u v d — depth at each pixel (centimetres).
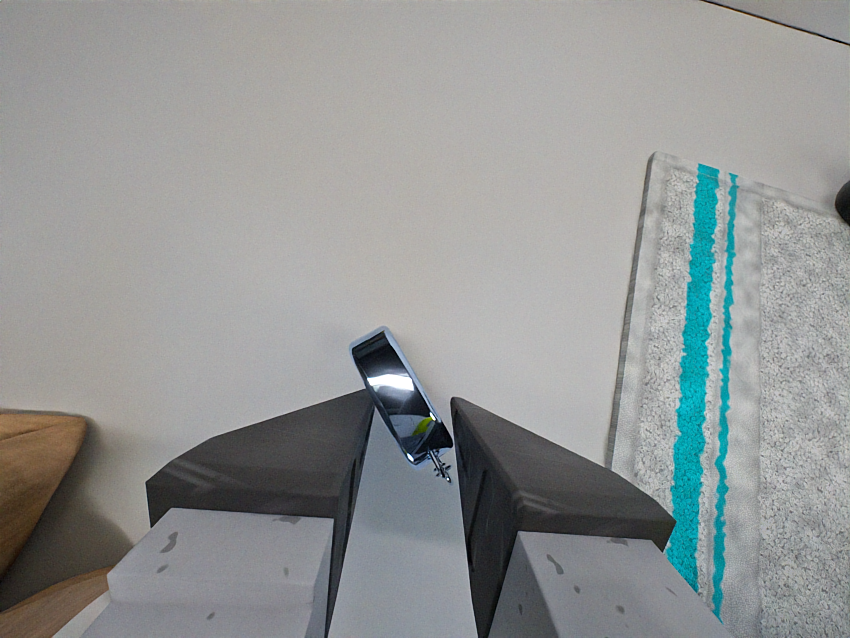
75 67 15.4
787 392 13.0
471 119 16.3
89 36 16.0
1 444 8.2
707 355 13.2
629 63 18.2
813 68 19.3
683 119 17.3
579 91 17.4
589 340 13.5
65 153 14.1
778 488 11.9
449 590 10.7
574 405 12.7
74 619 9.8
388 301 13.3
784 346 13.6
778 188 16.0
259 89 15.8
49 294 12.4
